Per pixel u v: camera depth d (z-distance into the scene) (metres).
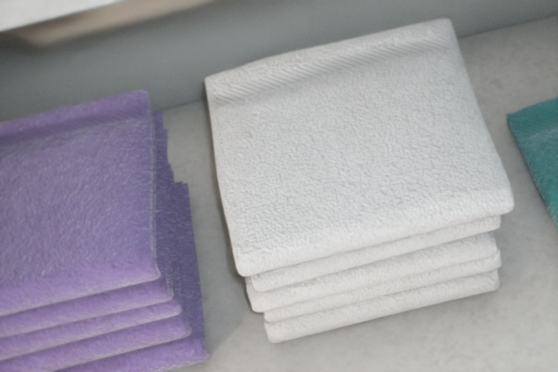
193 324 0.590
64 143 0.577
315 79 0.572
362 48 0.583
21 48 0.669
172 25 0.675
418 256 0.543
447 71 0.561
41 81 0.693
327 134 0.546
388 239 0.512
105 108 0.592
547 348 0.564
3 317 0.539
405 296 0.578
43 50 0.674
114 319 0.555
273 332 0.582
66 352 0.569
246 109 0.570
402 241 0.528
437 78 0.558
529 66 0.694
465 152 0.523
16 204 0.554
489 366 0.563
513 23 0.722
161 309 0.556
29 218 0.546
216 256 0.641
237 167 0.545
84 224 0.537
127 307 0.541
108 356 0.578
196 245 0.649
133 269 0.520
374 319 0.594
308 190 0.524
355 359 0.580
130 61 0.692
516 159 0.647
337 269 0.533
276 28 0.691
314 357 0.585
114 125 0.580
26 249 0.534
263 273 0.531
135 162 0.561
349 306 0.578
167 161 0.645
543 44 0.704
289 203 0.522
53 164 0.567
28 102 0.706
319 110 0.557
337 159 0.534
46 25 0.659
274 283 0.532
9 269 0.528
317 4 0.681
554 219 0.600
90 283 0.521
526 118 0.645
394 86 0.558
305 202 0.520
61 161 0.568
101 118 0.588
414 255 0.543
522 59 0.699
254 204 0.527
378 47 0.582
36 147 0.579
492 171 0.514
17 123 0.596
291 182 0.530
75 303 0.537
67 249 0.529
